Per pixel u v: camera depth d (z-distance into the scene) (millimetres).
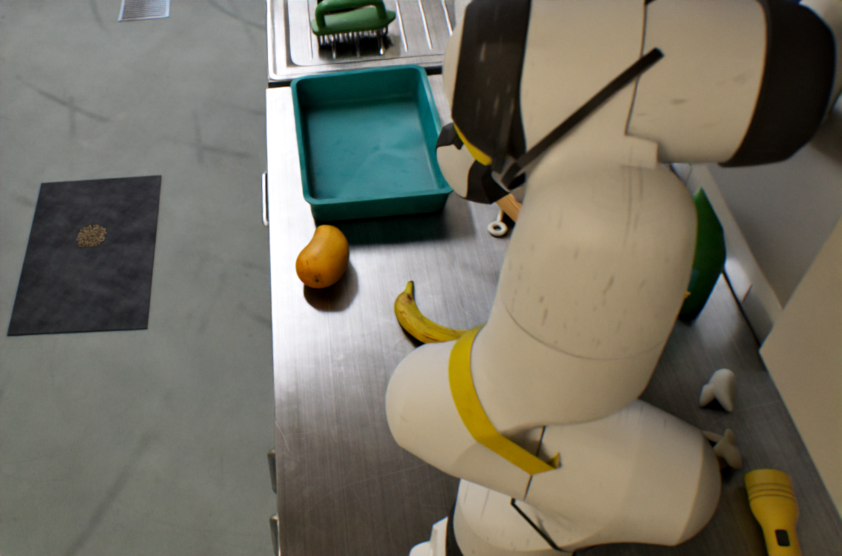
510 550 781
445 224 1339
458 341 711
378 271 1293
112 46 3310
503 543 782
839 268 528
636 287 516
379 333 1219
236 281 2455
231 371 2254
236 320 2363
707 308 1183
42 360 2354
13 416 2246
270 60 1673
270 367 2247
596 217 510
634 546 987
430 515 1037
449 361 701
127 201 2724
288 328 1244
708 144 525
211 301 2418
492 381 646
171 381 2256
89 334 2393
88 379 2293
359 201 1316
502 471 697
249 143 2842
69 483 2098
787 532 946
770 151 520
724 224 727
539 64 530
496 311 619
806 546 967
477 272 1270
